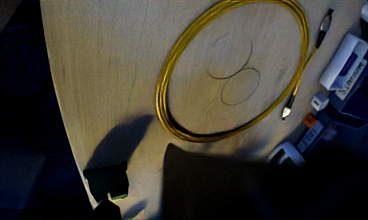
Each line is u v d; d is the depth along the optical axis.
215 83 0.217
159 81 0.183
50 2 0.109
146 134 0.227
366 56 0.282
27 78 0.883
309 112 0.374
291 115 0.345
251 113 0.285
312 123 0.365
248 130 0.314
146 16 0.143
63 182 1.497
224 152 0.330
